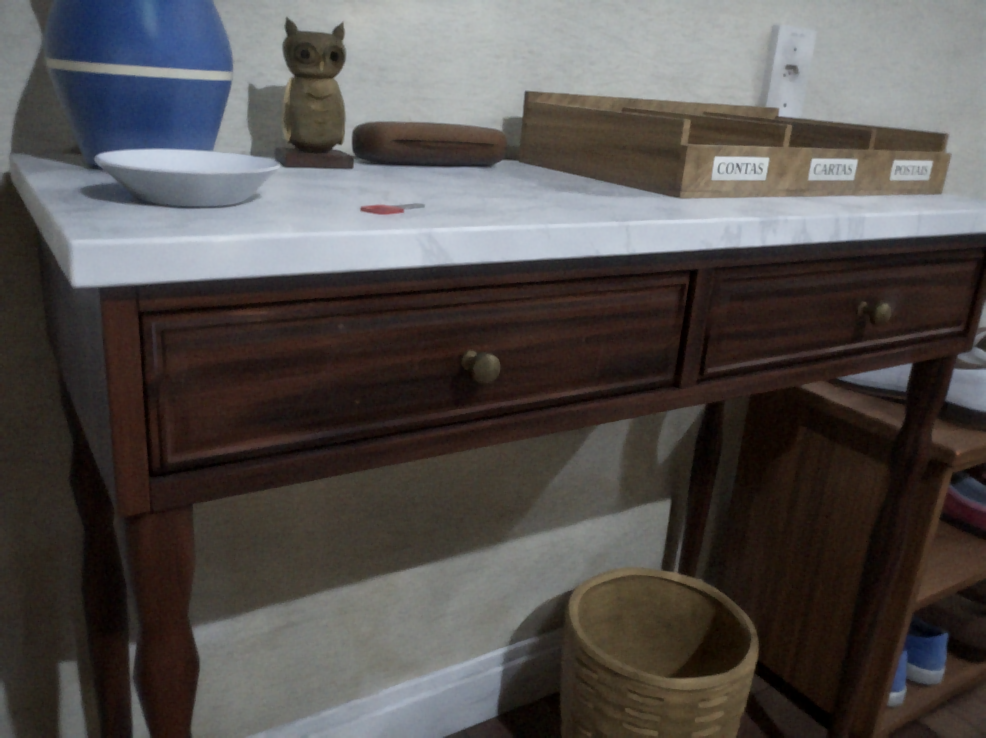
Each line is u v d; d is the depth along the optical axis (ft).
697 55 3.479
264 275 1.490
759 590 4.353
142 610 1.668
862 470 3.761
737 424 4.411
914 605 3.675
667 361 2.209
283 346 1.603
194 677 1.765
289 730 3.416
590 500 3.988
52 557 2.707
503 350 1.891
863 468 3.756
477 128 2.688
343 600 3.391
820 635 4.059
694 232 2.026
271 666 3.304
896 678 4.005
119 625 2.673
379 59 2.765
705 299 2.193
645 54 3.336
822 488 3.952
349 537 3.308
